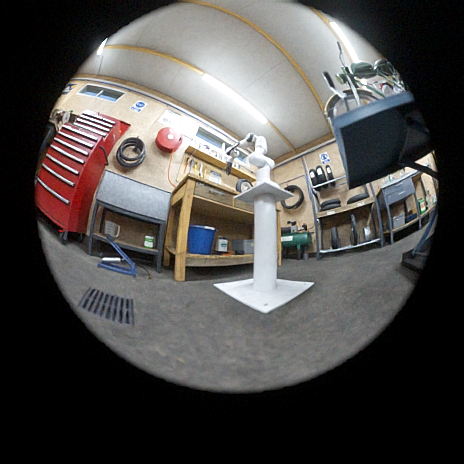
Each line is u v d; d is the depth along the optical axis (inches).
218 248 58.64
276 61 44.77
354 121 9.45
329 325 5.90
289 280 31.90
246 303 17.89
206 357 3.61
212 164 80.48
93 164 22.22
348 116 10.13
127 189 30.97
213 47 37.00
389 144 10.30
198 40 30.21
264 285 24.60
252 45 35.73
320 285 21.57
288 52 36.24
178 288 22.23
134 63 30.01
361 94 14.29
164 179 56.05
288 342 5.54
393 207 36.44
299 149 117.35
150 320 7.23
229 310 15.33
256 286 25.46
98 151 23.02
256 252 29.57
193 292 21.79
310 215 91.91
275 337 7.09
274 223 31.73
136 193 33.04
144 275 23.54
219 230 69.88
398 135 6.93
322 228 80.53
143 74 42.91
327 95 58.06
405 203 25.98
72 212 12.44
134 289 13.76
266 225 30.89
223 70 54.13
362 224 55.87
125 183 30.78
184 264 30.38
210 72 54.97
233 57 44.92
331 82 9.72
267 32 24.64
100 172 29.69
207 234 40.72
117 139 37.30
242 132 107.54
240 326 10.33
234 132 107.87
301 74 48.23
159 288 19.00
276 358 3.23
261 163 40.80
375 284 8.38
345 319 5.28
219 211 55.29
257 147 43.12
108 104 33.40
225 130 101.06
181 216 34.71
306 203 97.88
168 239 46.53
